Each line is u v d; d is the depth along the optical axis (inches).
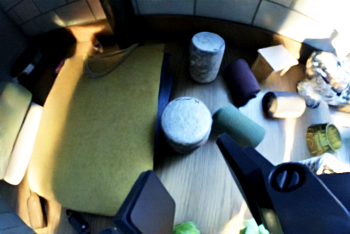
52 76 12.92
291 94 9.41
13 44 11.38
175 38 14.14
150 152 6.95
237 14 10.43
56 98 8.63
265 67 12.45
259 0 8.51
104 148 7.22
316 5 6.33
